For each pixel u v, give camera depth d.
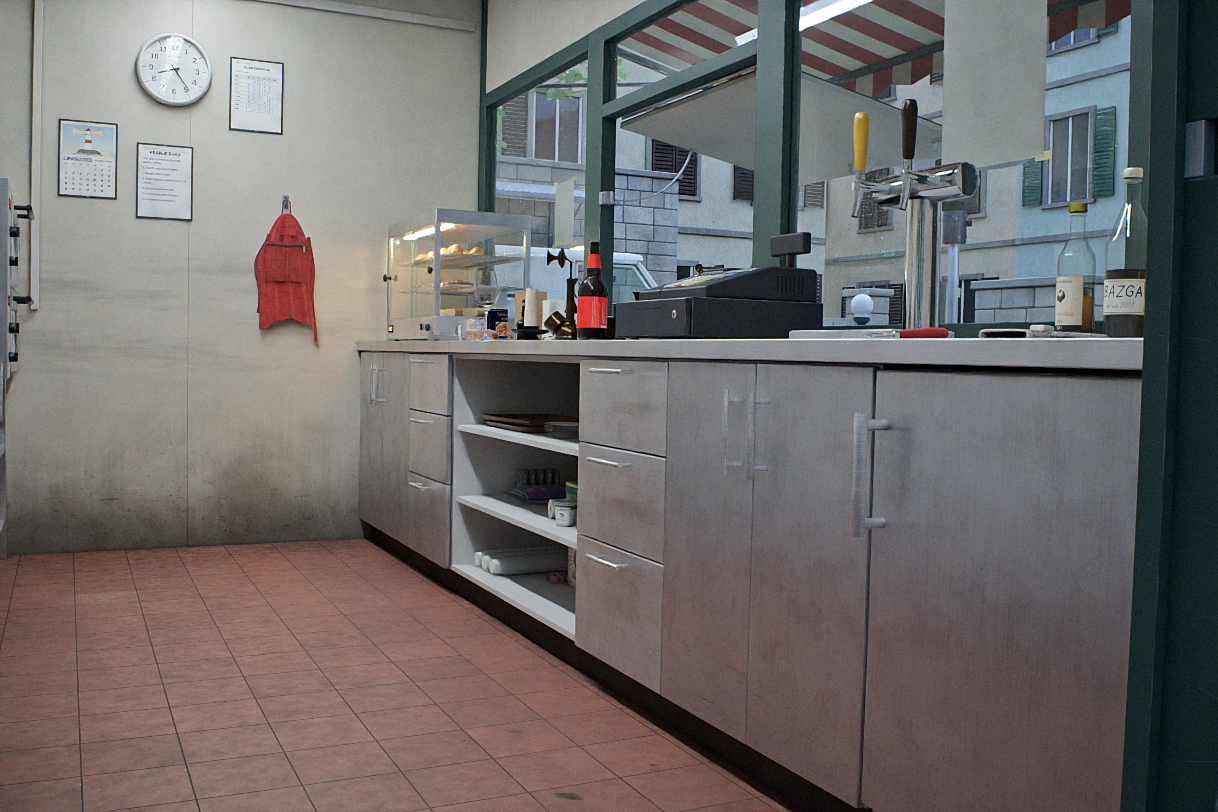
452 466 3.901
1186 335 0.787
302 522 4.962
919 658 1.739
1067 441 1.481
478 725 2.567
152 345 4.650
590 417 2.837
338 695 2.762
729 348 2.219
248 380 4.830
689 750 2.433
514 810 2.089
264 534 4.891
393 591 3.979
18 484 4.448
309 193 4.907
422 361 4.006
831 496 1.948
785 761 2.069
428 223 4.432
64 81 4.450
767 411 2.126
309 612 3.628
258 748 2.376
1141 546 0.806
